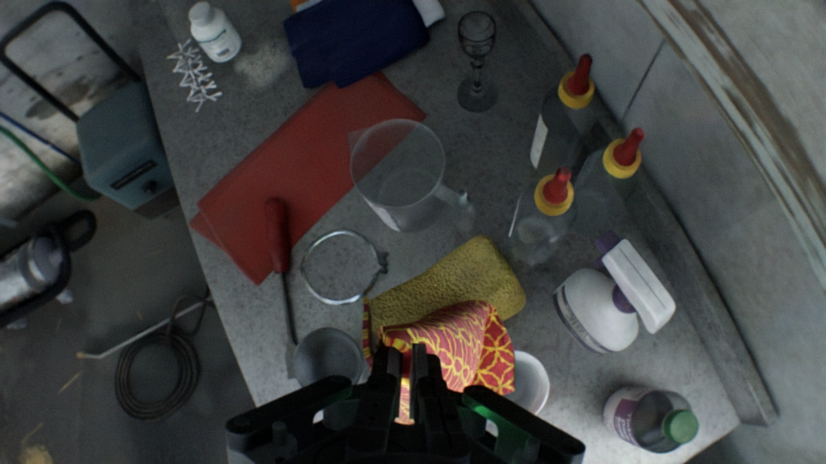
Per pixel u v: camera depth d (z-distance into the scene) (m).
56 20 1.209
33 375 1.665
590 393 0.644
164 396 1.598
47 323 1.714
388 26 0.788
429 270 0.660
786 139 0.119
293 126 0.785
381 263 0.709
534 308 0.681
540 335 0.671
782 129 0.120
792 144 0.118
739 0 0.132
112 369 1.641
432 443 0.155
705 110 0.468
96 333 1.682
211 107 0.816
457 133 0.757
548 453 0.169
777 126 0.120
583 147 0.733
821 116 0.119
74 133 1.643
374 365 0.233
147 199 1.546
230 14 0.866
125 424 1.584
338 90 0.793
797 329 0.454
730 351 0.568
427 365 0.228
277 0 0.862
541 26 0.702
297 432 0.181
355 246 0.729
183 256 1.722
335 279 0.719
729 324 0.570
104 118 1.371
